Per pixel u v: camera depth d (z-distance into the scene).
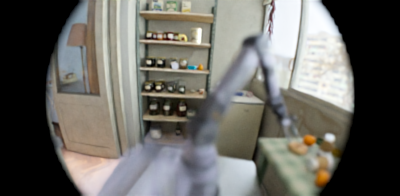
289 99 1.101
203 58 1.805
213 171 0.462
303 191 0.382
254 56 0.438
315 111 0.821
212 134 0.432
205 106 0.446
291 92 1.090
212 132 0.430
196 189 0.451
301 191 0.383
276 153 0.586
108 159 1.532
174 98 1.954
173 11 1.472
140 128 1.746
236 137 1.491
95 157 1.525
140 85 1.569
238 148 1.535
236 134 1.480
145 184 0.130
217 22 1.679
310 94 0.896
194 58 1.801
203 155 0.435
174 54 1.779
